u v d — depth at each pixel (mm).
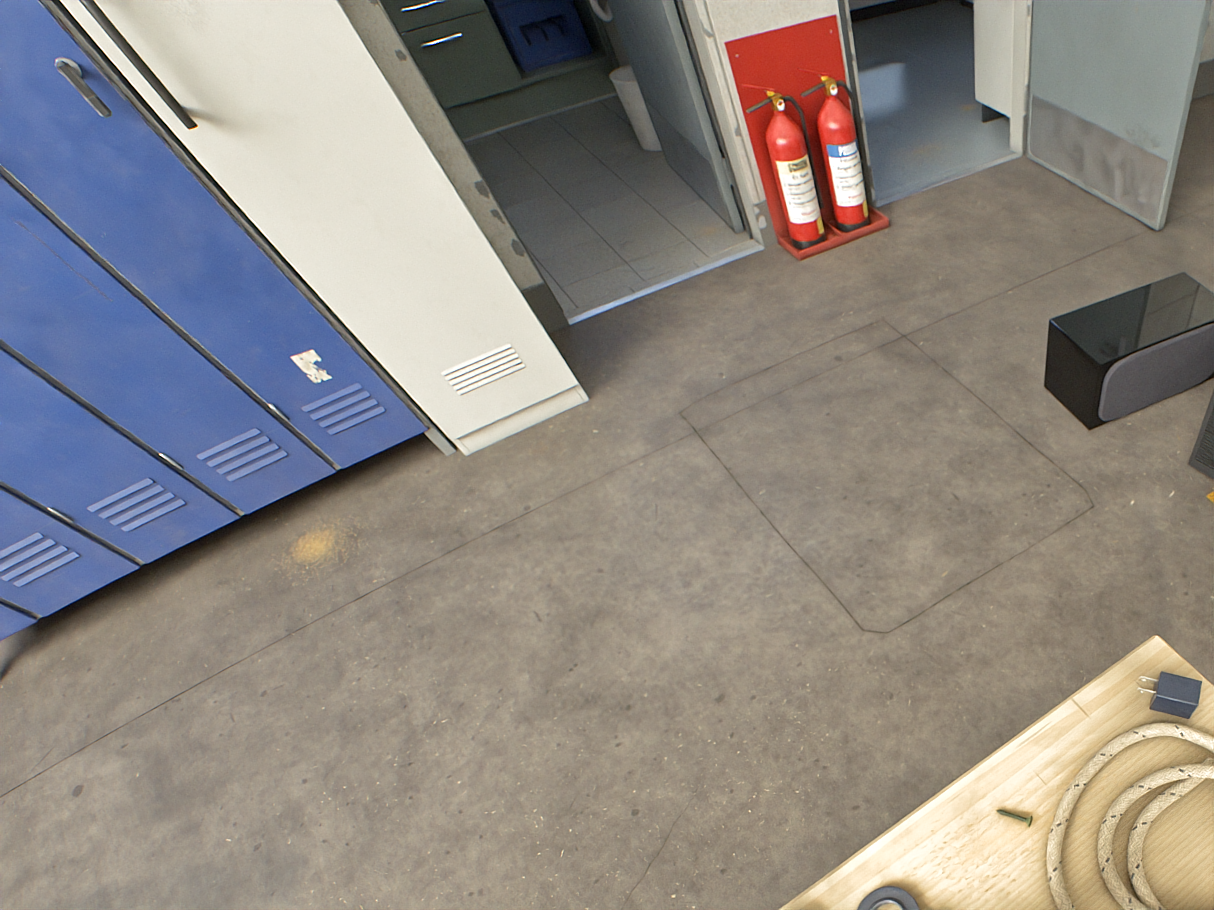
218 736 1478
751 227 2441
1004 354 2165
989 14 2611
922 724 1523
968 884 458
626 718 1517
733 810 1419
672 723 1513
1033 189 2705
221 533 1771
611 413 2006
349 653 1588
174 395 1402
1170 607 1692
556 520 1797
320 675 1558
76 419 1313
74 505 1408
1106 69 2294
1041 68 2496
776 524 1799
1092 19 2215
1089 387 1877
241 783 1425
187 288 1296
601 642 1612
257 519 1795
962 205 2630
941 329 2225
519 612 1651
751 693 1553
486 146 2893
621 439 1951
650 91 2419
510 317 1718
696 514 1812
